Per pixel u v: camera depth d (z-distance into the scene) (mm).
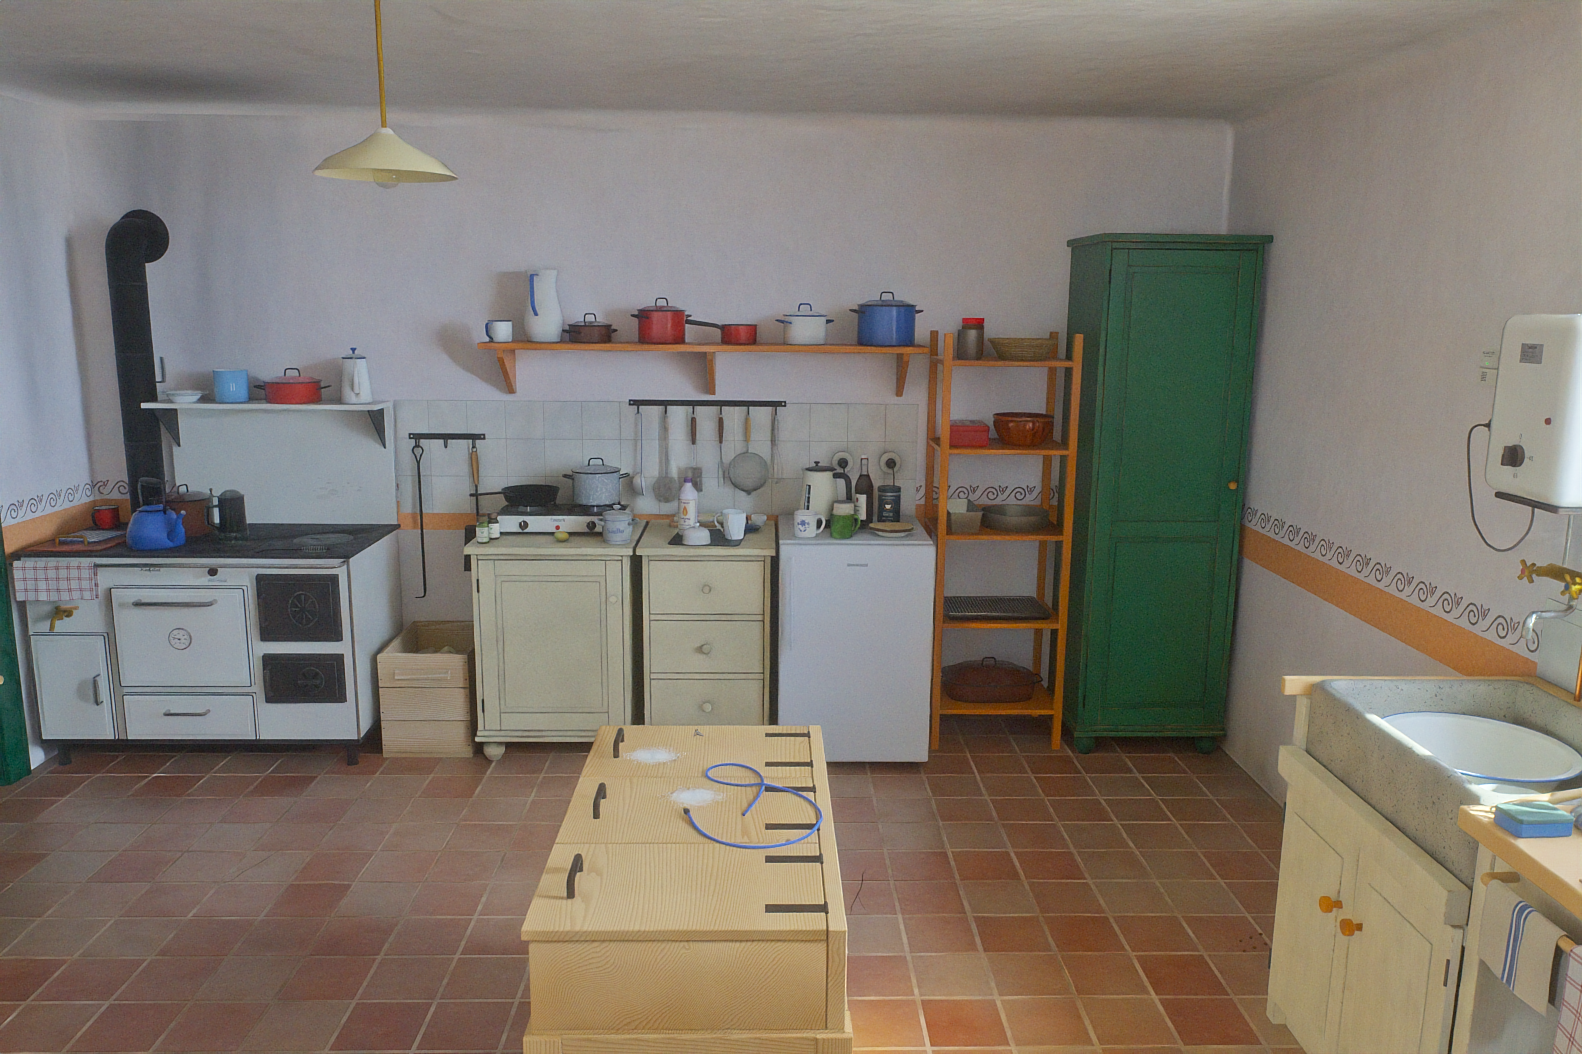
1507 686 2626
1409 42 3106
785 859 2061
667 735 2645
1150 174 4489
